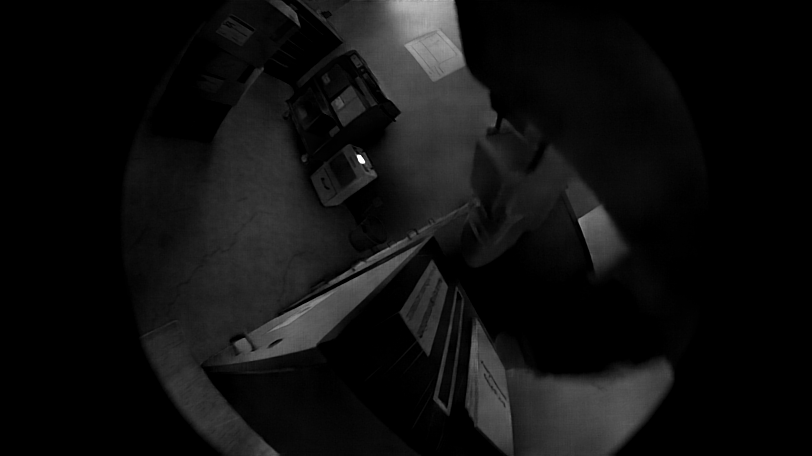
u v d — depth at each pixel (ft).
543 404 1.484
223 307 2.194
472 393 0.912
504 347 0.261
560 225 1.891
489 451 0.727
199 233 2.259
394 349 0.672
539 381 1.811
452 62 5.556
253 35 1.661
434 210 6.420
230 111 3.560
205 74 1.619
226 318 2.156
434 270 1.489
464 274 2.196
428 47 5.608
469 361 1.191
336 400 0.551
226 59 1.707
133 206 1.138
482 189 0.244
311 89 5.335
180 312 1.515
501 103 0.167
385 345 0.645
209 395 0.363
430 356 0.844
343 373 0.499
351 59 4.960
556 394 1.499
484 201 0.247
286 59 5.430
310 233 4.801
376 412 0.503
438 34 5.456
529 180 0.187
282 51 4.896
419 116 6.094
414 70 5.877
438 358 0.892
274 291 3.202
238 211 3.158
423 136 6.165
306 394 0.593
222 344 1.890
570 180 5.320
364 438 0.573
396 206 6.675
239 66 2.018
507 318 2.151
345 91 5.104
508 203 0.227
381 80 6.168
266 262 3.327
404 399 0.558
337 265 5.142
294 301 3.490
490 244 0.292
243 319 2.409
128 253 0.954
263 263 3.256
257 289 2.905
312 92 5.340
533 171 0.180
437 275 1.492
